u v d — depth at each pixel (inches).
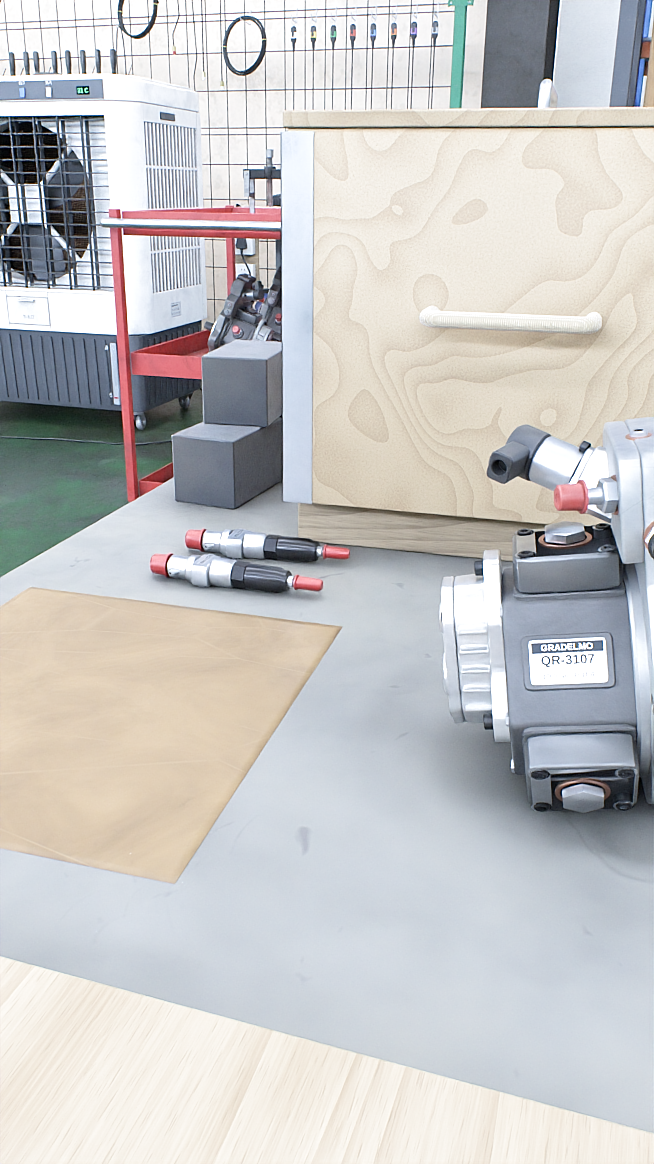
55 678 25.13
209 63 193.61
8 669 25.57
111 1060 13.03
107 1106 12.38
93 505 116.92
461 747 22.24
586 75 173.68
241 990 15.43
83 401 151.82
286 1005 15.16
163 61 196.21
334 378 31.01
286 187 29.24
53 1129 12.07
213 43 192.06
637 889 17.77
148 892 17.55
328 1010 15.07
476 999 15.31
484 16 176.16
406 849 18.78
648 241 27.27
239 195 201.16
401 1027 14.78
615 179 26.93
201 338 112.14
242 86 193.27
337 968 15.89
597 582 19.00
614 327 28.31
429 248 28.85
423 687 24.90
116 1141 11.92
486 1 175.20
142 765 21.39
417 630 28.12
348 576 31.99
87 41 199.49
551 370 29.20
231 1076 12.81
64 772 21.10
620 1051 14.41
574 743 18.62
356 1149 11.86
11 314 149.24
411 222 28.71
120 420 159.63
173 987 15.48
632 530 17.55
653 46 87.28
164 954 16.14
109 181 136.99
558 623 19.12
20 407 168.18
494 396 29.91
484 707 20.17
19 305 148.27
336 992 15.41
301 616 28.96
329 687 24.85
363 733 22.76
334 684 25.00
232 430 39.10
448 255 28.78
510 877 18.04
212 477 38.33
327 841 18.98
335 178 28.82
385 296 29.68
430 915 17.07
